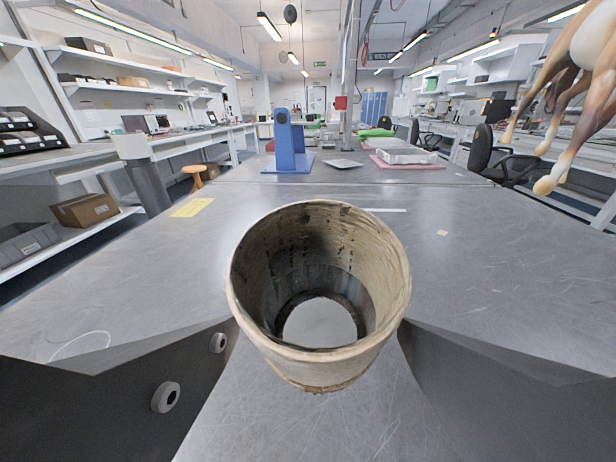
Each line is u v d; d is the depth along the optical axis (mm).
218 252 460
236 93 5972
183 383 58
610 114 149
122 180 2757
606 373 242
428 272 395
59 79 2046
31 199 1911
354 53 1253
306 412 215
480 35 4160
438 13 5047
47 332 297
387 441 195
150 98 3091
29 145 1615
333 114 8165
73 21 2173
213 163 4042
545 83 209
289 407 219
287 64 7579
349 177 944
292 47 7324
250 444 195
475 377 51
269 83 10783
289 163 1014
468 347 54
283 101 11132
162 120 2829
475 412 51
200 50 7560
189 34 3796
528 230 523
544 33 2930
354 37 1216
